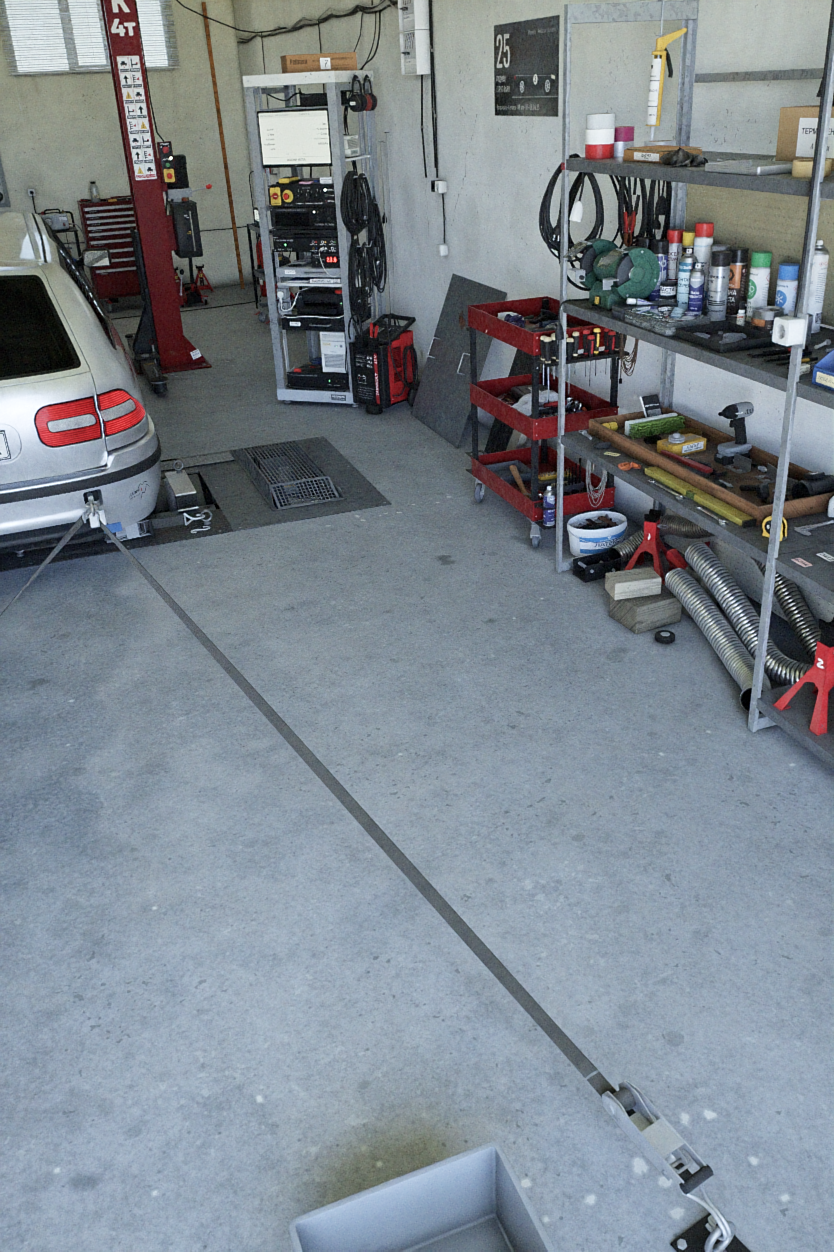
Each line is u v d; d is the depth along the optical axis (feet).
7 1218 6.678
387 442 20.861
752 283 11.604
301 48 28.603
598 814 10.059
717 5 12.357
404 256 24.151
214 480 19.237
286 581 15.163
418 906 9.044
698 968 8.277
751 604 12.567
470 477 18.794
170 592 15.005
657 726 11.367
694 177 10.254
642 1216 6.502
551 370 17.842
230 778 10.861
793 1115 7.081
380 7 22.506
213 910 9.114
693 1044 7.634
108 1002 8.239
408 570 15.314
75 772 11.085
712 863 9.365
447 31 19.556
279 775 10.869
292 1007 8.110
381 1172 6.844
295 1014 8.047
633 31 14.034
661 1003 7.983
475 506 17.500
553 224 17.169
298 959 8.555
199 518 17.156
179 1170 6.922
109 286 34.474
